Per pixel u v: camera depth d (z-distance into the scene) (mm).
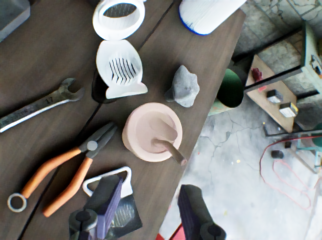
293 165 1886
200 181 1336
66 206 251
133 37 345
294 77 1521
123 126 308
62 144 263
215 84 414
